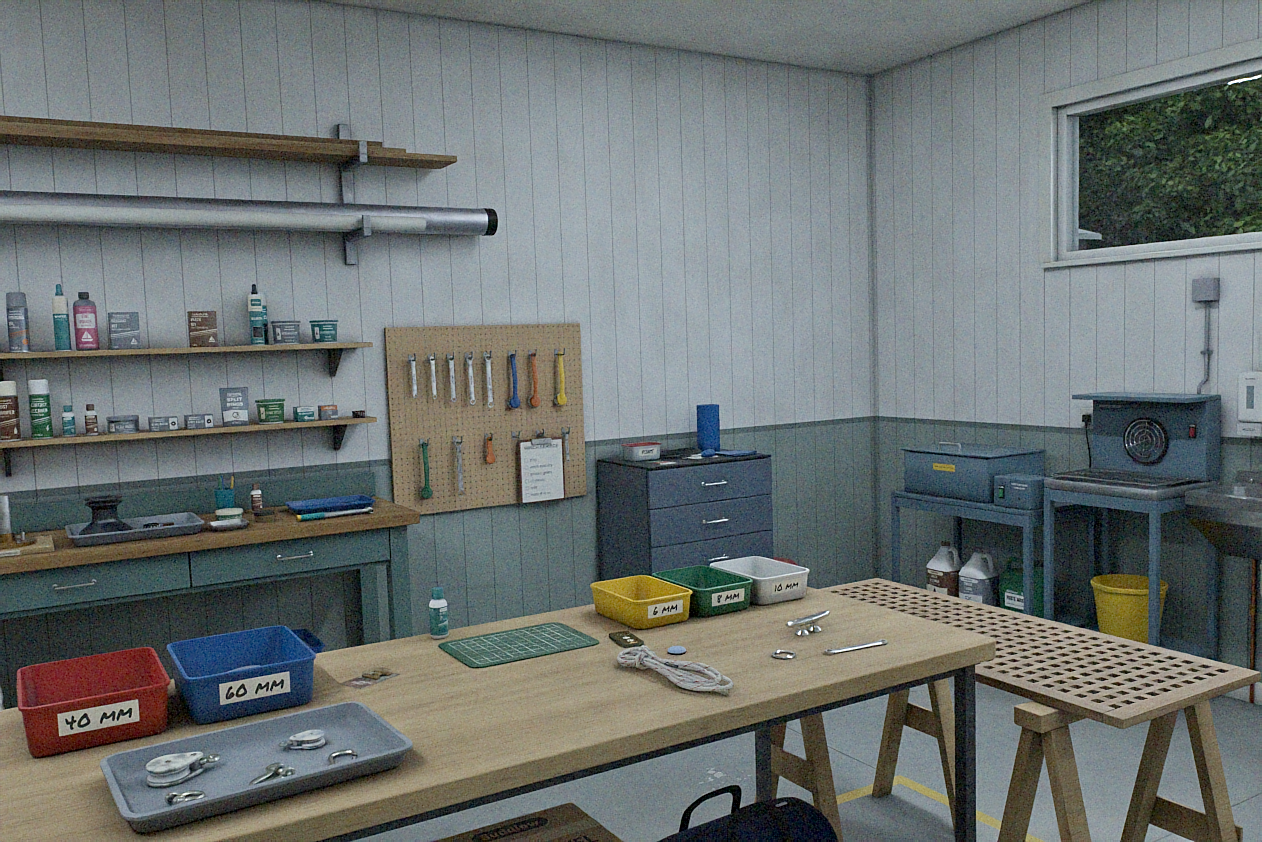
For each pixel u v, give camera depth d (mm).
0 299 3666
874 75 5638
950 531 5414
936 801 3359
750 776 3599
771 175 5364
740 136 5251
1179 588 4363
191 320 3822
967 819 2212
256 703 1871
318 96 4183
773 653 2120
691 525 4666
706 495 4699
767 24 4675
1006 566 4780
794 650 2153
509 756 1648
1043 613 4612
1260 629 4088
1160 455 4229
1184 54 4179
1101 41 4484
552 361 4760
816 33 4841
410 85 4372
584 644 2237
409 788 1541
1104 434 4454
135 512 3903
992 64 4976
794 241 5465
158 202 3762
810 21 4653
